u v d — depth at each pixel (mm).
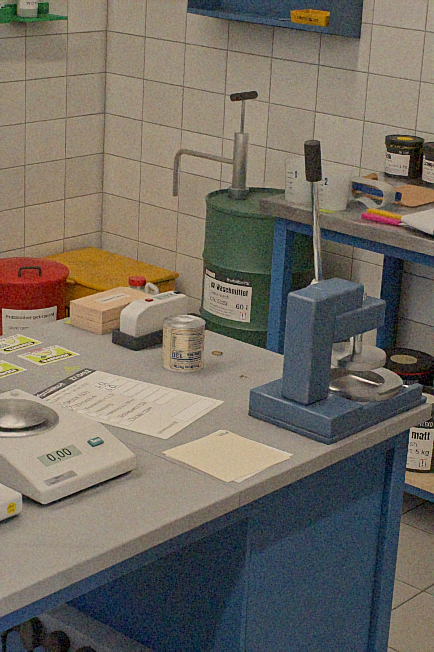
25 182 5096
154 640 2485
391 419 2467
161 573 2436
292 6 4614
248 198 4543
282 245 4007
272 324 4094
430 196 4079
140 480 2171
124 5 5130
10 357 2671
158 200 5218
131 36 5138
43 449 2129
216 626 2369
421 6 4295
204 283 4508
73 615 2591
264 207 3960
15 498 2008
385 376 2530
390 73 4420
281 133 4762
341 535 2502
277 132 4773
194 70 4967
